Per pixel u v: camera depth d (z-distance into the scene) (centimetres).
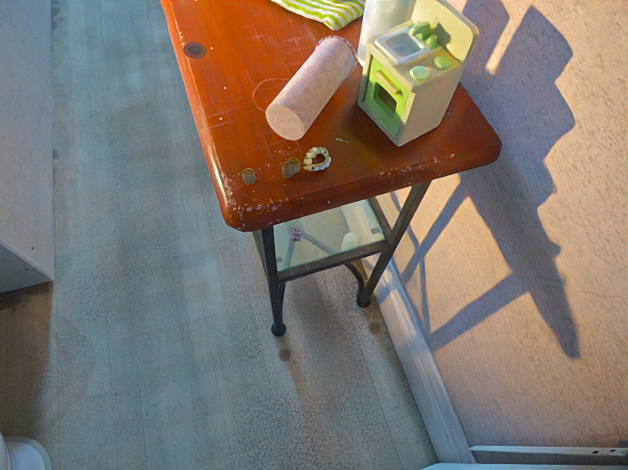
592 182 39.8
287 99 42.9
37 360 105.0
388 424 100.4
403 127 44.8
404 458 97.0
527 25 42.8
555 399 53.0
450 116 50.3
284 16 58.3
